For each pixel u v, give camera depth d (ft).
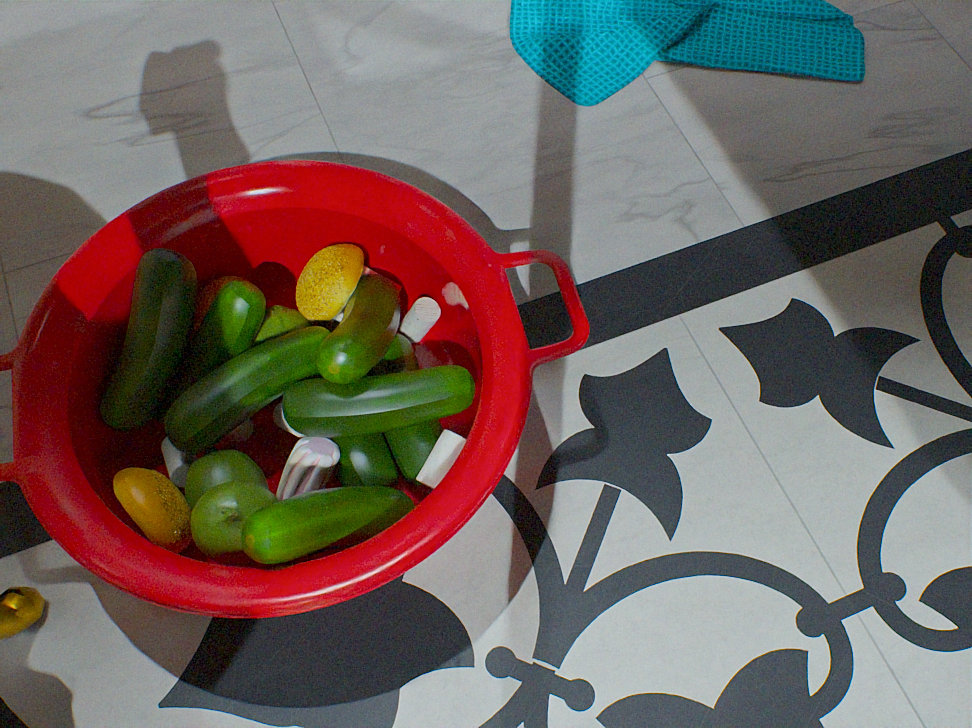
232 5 3.344
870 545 2.442
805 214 2.946
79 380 2.307
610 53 3.216
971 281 2.836
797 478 2.527
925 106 3.167
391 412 2.281
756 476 2.528
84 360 2.330
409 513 2.093
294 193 2.483
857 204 2.967
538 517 2.464
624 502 2.487
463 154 3.039
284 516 2.003
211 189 2.453
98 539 2.005
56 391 2.205
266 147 3.040
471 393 2.343
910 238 2.908
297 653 2.291
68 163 2.996
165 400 2.443
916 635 2.334
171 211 2.426
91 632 2.307
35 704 2.226
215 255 2.590
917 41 3.311
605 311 2.767
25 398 2.152
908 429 2.600
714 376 2.670
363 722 2.218
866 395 2.648
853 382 2.667
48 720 2.210
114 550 1.995
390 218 2.461
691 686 2.269
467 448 2.155
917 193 2.991
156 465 2.502
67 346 2.266
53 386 2.204
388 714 2.228
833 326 2.754
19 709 2.220
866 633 2.335
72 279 2.311
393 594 2.363
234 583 1.969
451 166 3.015
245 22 3.305
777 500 2.497
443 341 2.687
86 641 2.297
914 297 2.806
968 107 3.168
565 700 2.249
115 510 2.252
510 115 3.121
